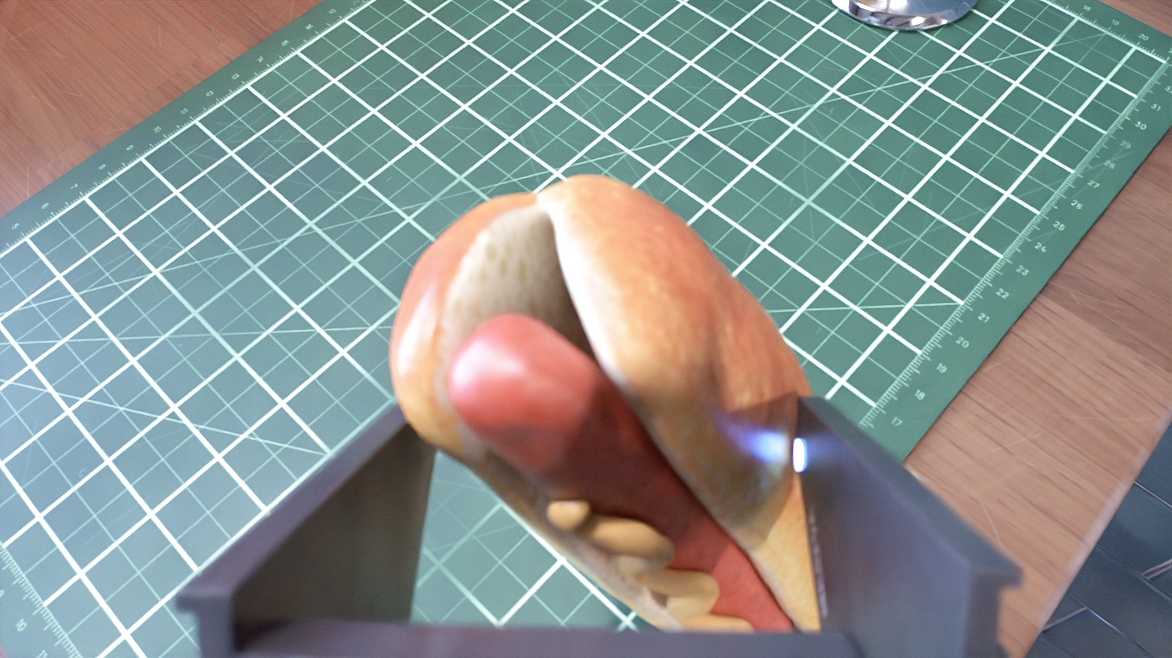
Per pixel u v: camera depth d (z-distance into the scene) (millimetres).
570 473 115
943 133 328
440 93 347
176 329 298
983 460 267
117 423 282
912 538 88
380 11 372
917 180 317
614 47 356
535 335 108
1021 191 313
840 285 297
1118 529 658
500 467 128
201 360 292
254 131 341
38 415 284
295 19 372
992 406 276
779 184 319
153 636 248
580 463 114
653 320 109
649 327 108
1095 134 325
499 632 74
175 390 287
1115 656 785
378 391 284
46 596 255
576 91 345
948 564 78
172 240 317
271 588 77
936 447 270
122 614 251
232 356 292
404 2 375
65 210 326
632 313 108
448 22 367
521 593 250
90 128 350
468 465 125
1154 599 685
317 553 89
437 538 259
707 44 355
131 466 274
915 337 286
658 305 110
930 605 83
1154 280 296
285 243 314
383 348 291
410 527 130
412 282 126
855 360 283
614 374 109
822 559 127
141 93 358
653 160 326
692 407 115
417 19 369
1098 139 324
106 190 330
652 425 118
